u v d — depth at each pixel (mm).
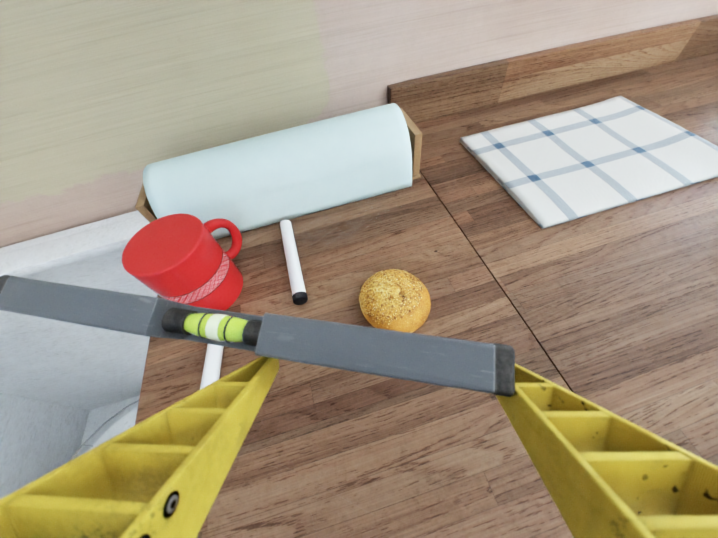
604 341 265
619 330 269
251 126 471
